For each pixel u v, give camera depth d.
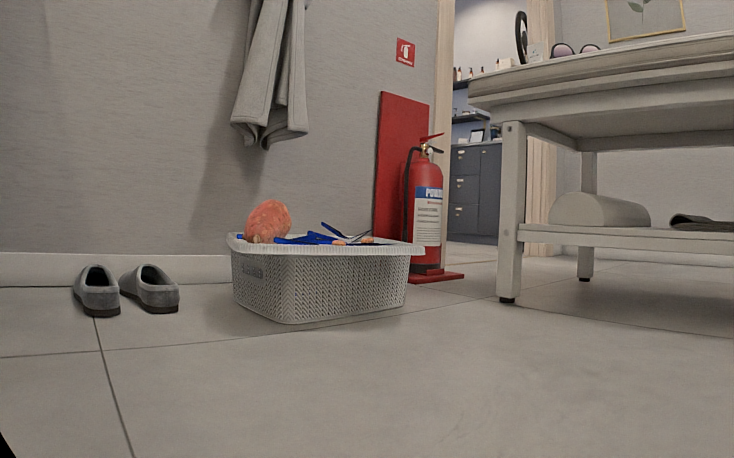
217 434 0.343
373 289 0.907
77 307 0.661
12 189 0.719
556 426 0.399
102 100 0.864
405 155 1.559
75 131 0.820
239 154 1.137
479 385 0.521
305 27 1.280
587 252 1.446
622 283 1.408
